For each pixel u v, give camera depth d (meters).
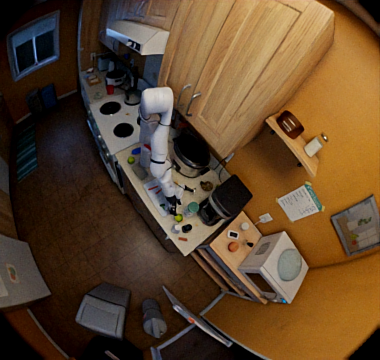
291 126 0.522
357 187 0.455
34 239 1.017
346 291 0.369
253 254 0.990
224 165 1.134
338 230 0.592
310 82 0.463
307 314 0.481
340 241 0.604
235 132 0.574
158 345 0.940
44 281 0.823
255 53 0.345
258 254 0.934
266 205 1.032
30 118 1.645
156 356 0.741
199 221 1.025
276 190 0.912
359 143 0.386
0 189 0.726
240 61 0.399
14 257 0.513
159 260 1.574
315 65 0.383
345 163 0.486
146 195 0.993
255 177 1.005
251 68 0.389
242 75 0.426
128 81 1.548
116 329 0.522
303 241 0.868
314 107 0.512
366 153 0.366
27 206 1.138
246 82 0.434
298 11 0.154
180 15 0.406
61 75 1.720
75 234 1.341
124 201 1.775
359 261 0.447
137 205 1.521
